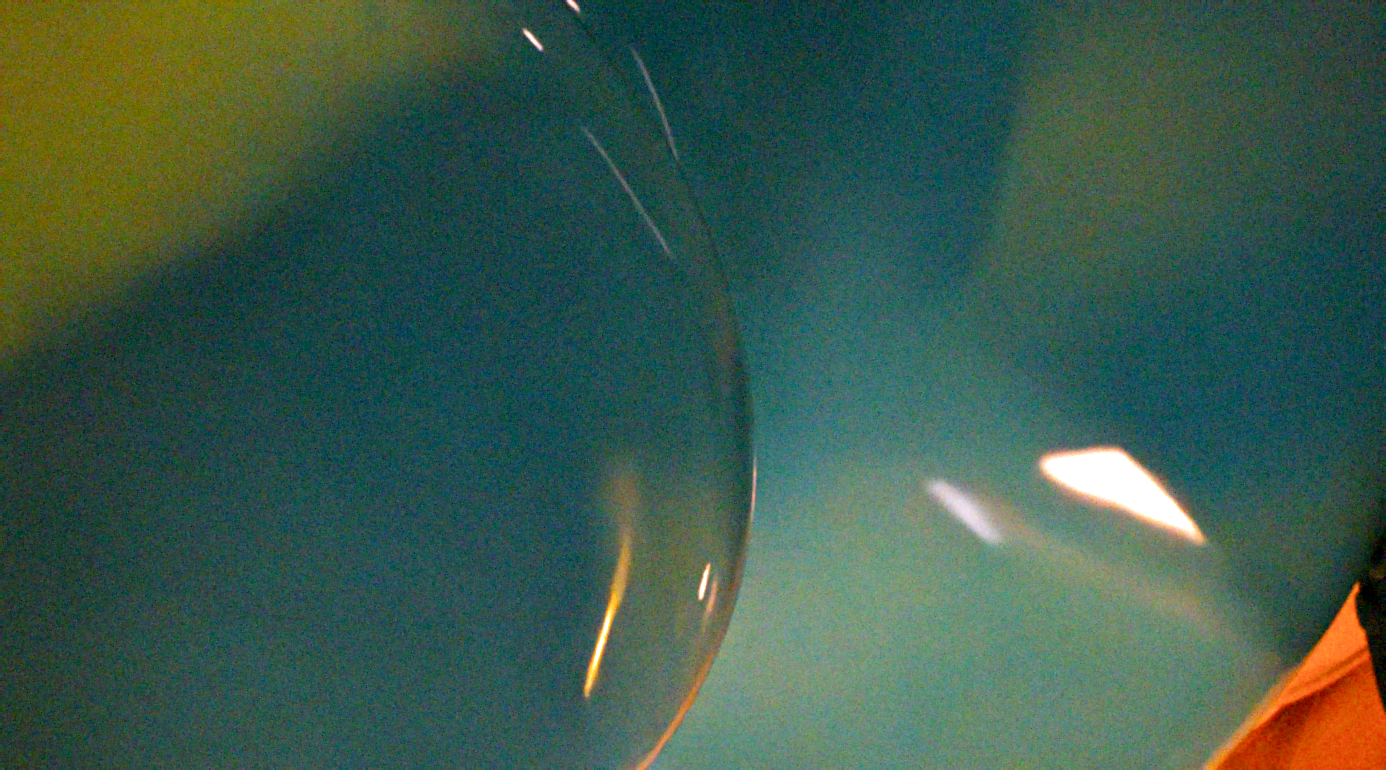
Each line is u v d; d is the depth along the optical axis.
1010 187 0.104
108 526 0.101
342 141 0.089
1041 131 0.103
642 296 0.088
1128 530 0.113
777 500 0.111
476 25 0.085
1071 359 0.107
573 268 0.088
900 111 0.102
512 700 0.098
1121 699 0.119
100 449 0.100
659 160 0.087
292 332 0.094
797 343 0.107
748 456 0.092
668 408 0.090
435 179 0.088
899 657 0.116
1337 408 0.110
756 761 0.121
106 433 0.099
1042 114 0.102
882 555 0.113
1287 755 0.649
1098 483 0.111
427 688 0.100
